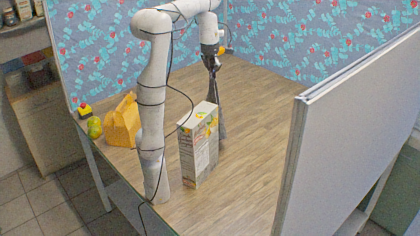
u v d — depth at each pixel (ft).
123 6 5.628
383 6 4.640
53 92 7.416
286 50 6.644
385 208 6.474
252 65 7.478
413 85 3.386
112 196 6.978
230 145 5.027
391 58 2.158
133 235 6.963
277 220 2.006
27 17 6.650
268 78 6.925
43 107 7.378
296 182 1.752
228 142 5.089
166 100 6.163
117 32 5.797
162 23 2.730
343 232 6.105
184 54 7.244
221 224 3.764
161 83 3.088
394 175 6.006
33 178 8.357
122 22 5.773
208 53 3.898
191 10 3.216
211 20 3.656
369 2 4.800
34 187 8.063
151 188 3.841
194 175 4.091
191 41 7.214
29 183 8.179
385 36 4.844
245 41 7.451
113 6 5.483
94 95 6.043
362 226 6.685
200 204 4.030
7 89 7.255
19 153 8.525
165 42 2.875
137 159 4.742
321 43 5.908
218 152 4.888
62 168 8.763
